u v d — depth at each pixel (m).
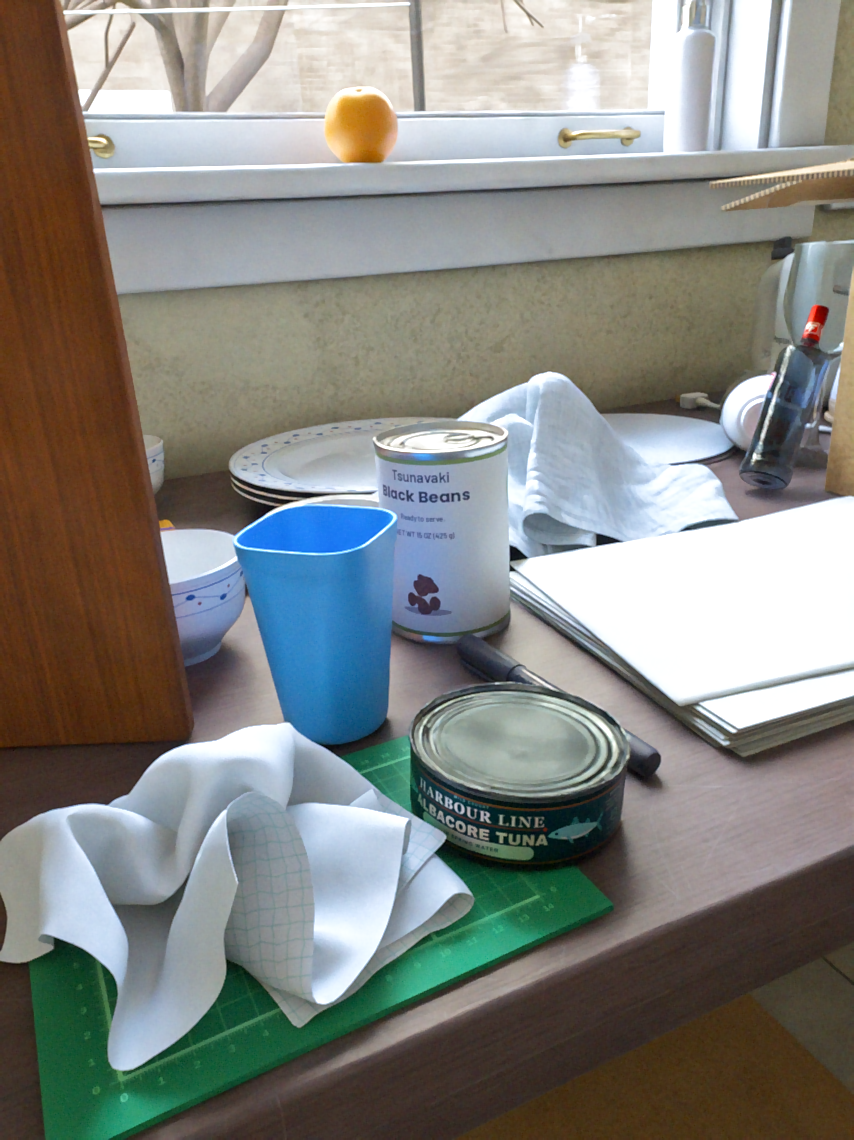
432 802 0.320
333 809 0.306
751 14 1.028
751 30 1.032
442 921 0.293
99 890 0.255
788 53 1.012
